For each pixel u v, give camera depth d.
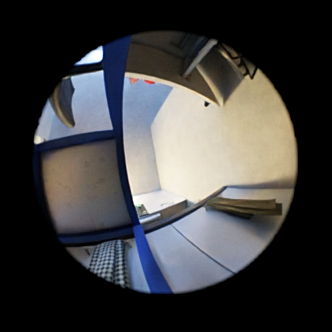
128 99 2.106
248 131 0.425
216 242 0.183
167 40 0.299
